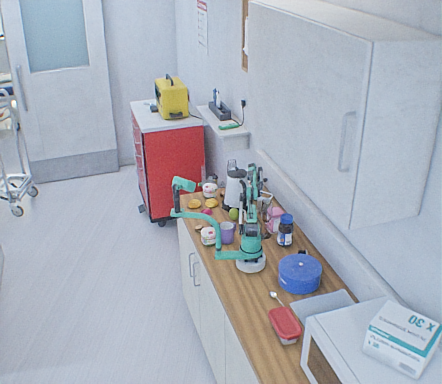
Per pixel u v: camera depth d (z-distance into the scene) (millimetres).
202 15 3718
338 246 2091
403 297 1742
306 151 1661
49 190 4844
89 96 4678
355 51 1254
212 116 3327
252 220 2212
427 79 1305
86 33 4364
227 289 2160
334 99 1412
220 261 2341
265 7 1775
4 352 2939
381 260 1857
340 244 2070
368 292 1895
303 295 2115
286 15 1616
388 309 1461
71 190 4837
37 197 4720
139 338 3079
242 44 2907
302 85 1601
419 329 1378
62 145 4836
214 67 3652
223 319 2191
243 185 2601
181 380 2780
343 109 1373
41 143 4754
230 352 2167
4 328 3130
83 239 4073
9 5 4015
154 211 4041
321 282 2190
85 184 4945
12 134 6233
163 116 3778
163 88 3679
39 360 2893
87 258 3838
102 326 3172
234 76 3230
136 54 4751
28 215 4421
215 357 2544
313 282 2100
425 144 1423
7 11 4035
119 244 4007
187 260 2877
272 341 1880
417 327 1386
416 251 1626
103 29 4399
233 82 3272
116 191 4805
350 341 1518
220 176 4013
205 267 2339
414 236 1625
